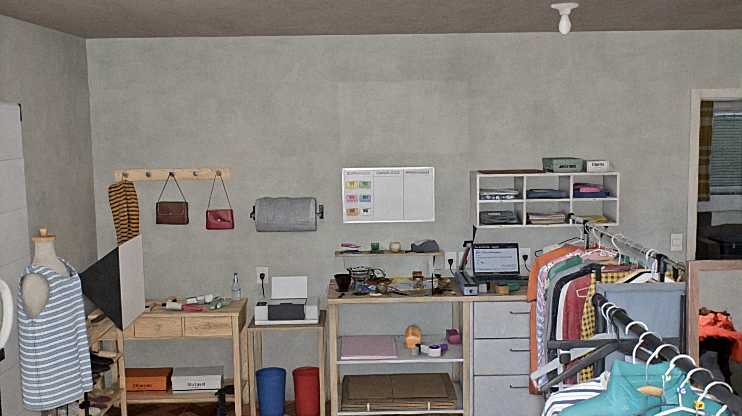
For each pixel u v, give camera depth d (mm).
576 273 3394
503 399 5145
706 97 5548
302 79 5502
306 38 5471
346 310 5691
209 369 5542
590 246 3844
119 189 5503
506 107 5546
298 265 5649
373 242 5639
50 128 4789
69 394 3522
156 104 5506
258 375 5496
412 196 5594
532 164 5594
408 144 5564
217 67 5484
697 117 5562
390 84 5515
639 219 5650
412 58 5498
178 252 5625
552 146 5582
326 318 5696
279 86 5505
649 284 2709
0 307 3796
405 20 4685
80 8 3967
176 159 5551
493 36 5489
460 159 5582
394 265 5660
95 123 5514
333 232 5626
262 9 4109
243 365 5669
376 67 5501
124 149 5537
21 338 3436
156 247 5619
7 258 3884
